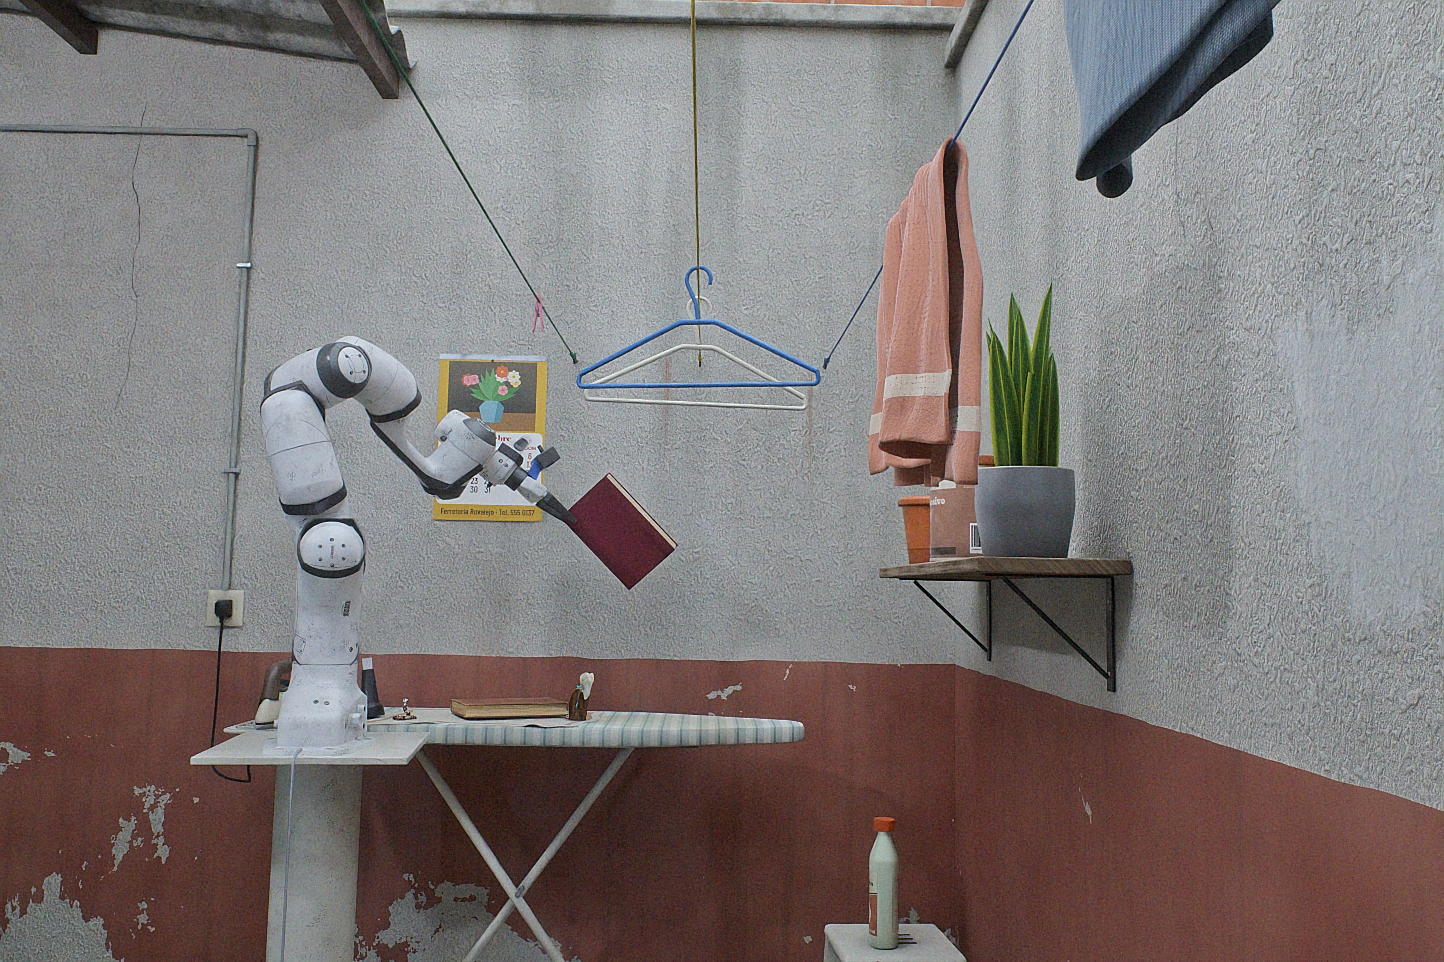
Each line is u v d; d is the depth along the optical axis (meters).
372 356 2.240
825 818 2.759
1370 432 1.065
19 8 2.867
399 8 2.909
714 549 2.818
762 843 2.752
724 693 2.785
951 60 2.893
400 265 2.877
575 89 2.925
